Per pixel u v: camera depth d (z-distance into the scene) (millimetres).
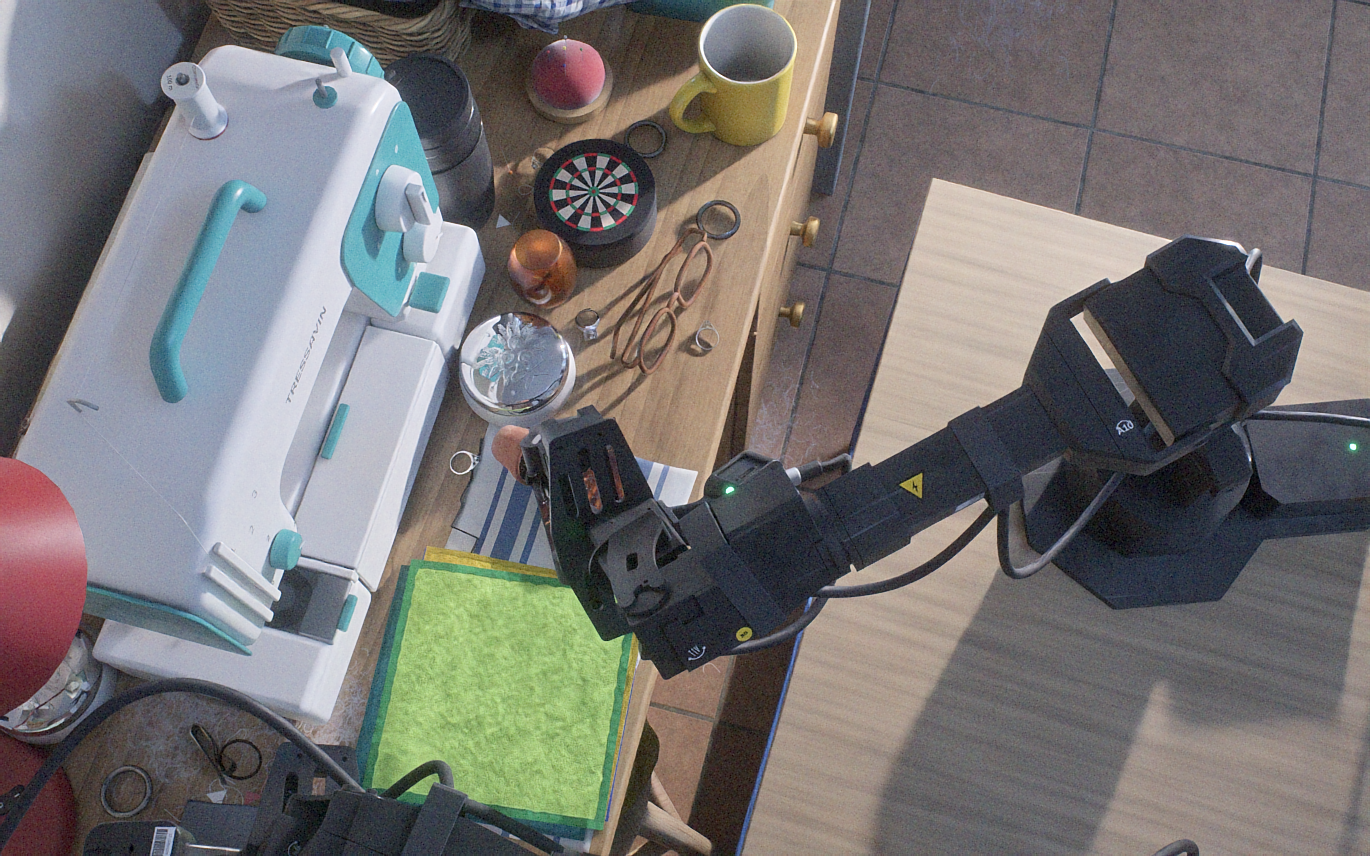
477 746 1004
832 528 731
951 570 1120
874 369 1596
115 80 1177
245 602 843
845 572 739
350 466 1007
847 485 742
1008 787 1059
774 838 1047
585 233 1115
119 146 1207
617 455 816
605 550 799
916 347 1190
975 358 1186
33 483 692
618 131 1197
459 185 1071
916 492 738
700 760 1742
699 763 1740
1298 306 1202
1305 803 1054
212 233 796
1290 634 1100
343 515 993
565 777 995
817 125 1343
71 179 1148
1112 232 1229
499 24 1237
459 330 1098
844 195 2028
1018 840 1046
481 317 1134
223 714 1021
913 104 2083
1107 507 1071
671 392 1110
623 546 772
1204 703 1081
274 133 864
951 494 736
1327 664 1092
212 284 827
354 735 1015
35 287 1134
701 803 1723
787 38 1129
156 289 826
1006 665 1093
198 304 792
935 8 2144
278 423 838
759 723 1758
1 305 1094
